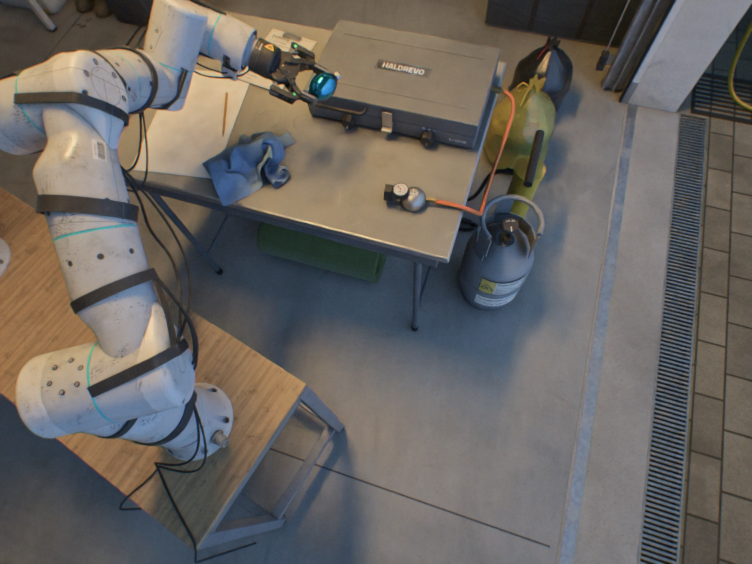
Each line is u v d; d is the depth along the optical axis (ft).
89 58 2.059
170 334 2.148
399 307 6.065
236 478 3.149
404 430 5.448
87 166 2.014
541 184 6.710
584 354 5.697
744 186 6.527
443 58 4.201
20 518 5.275
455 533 4.997
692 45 6.150
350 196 4.045
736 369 5.533
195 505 3.094
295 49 3.567
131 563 5.038
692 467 5.135
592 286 6.045
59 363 2.082
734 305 5.847
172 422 2.624
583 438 5.311
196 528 3.038
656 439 5.270
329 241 5.845
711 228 6.292
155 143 4.386
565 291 6.037
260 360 3.470
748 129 6.913
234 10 8.560
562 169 6.795
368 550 4.975
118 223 2.085
